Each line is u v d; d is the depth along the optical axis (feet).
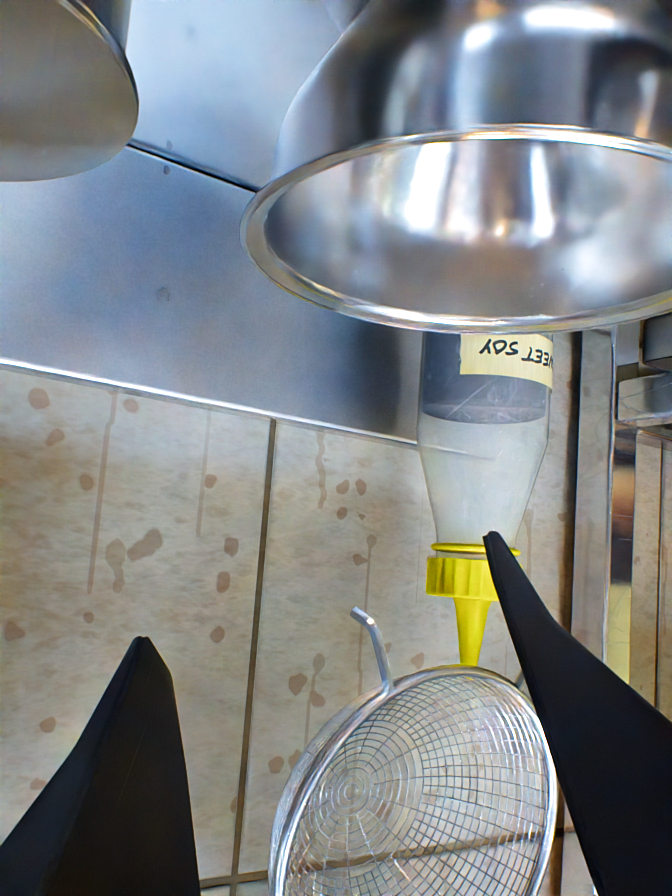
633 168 0.955
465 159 1.044
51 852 0.417
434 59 0.660
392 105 0.669
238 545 1.268
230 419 1.274
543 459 1.661
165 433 1.213
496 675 1.131
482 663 1.535
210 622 1.234
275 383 1.249
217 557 1.247
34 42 0.496
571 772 0.343
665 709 1.828
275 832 1.021
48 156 0.632
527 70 0.640
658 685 1.825
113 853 0.454
